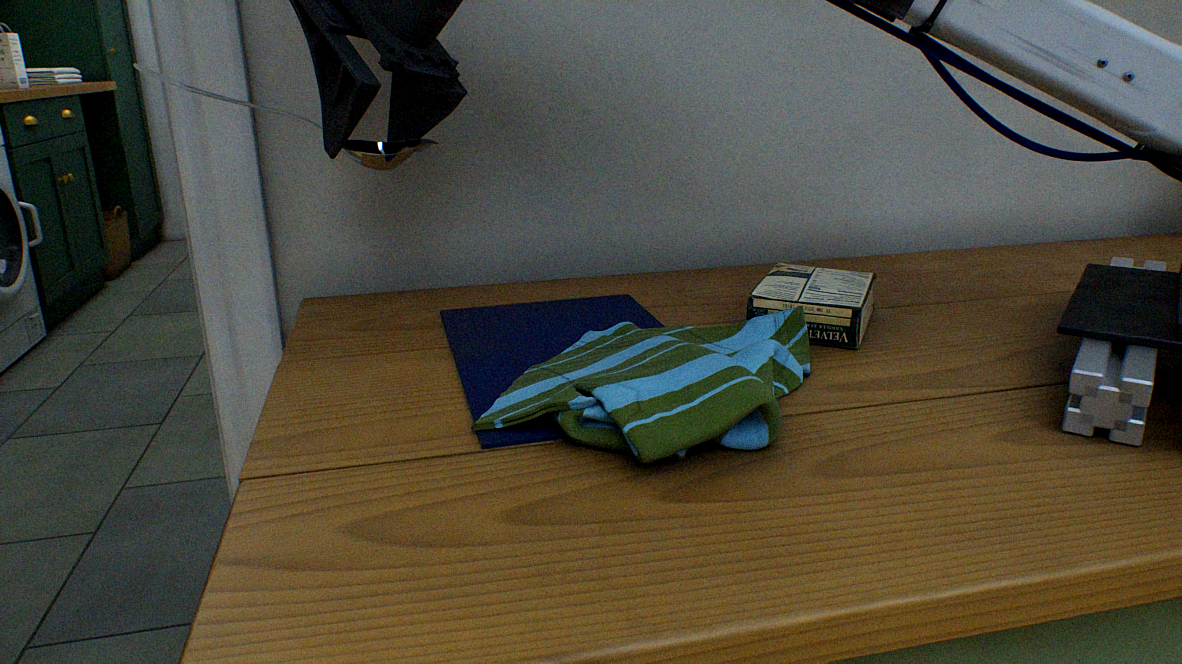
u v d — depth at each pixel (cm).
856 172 91.9
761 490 43.8
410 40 63.1
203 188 76.1
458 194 82.8
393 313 75.2
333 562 38.2
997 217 97.7
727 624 33.6
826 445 48.7
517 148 82.8
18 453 225.4
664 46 83.0
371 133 79.3
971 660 42.5
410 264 83.8
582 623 33.8
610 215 87.0
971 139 93.9
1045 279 82.4
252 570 37.7
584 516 41.6
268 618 34.5
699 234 89.9
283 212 79.6
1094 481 44.1
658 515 41.6
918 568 37.0
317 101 77.4
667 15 82.2
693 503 42.7
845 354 63.1
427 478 45.7
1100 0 92.3
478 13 78.2
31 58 402.2
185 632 153.6
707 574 36.8
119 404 256.4
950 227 96.6
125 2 446.3
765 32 84.9
